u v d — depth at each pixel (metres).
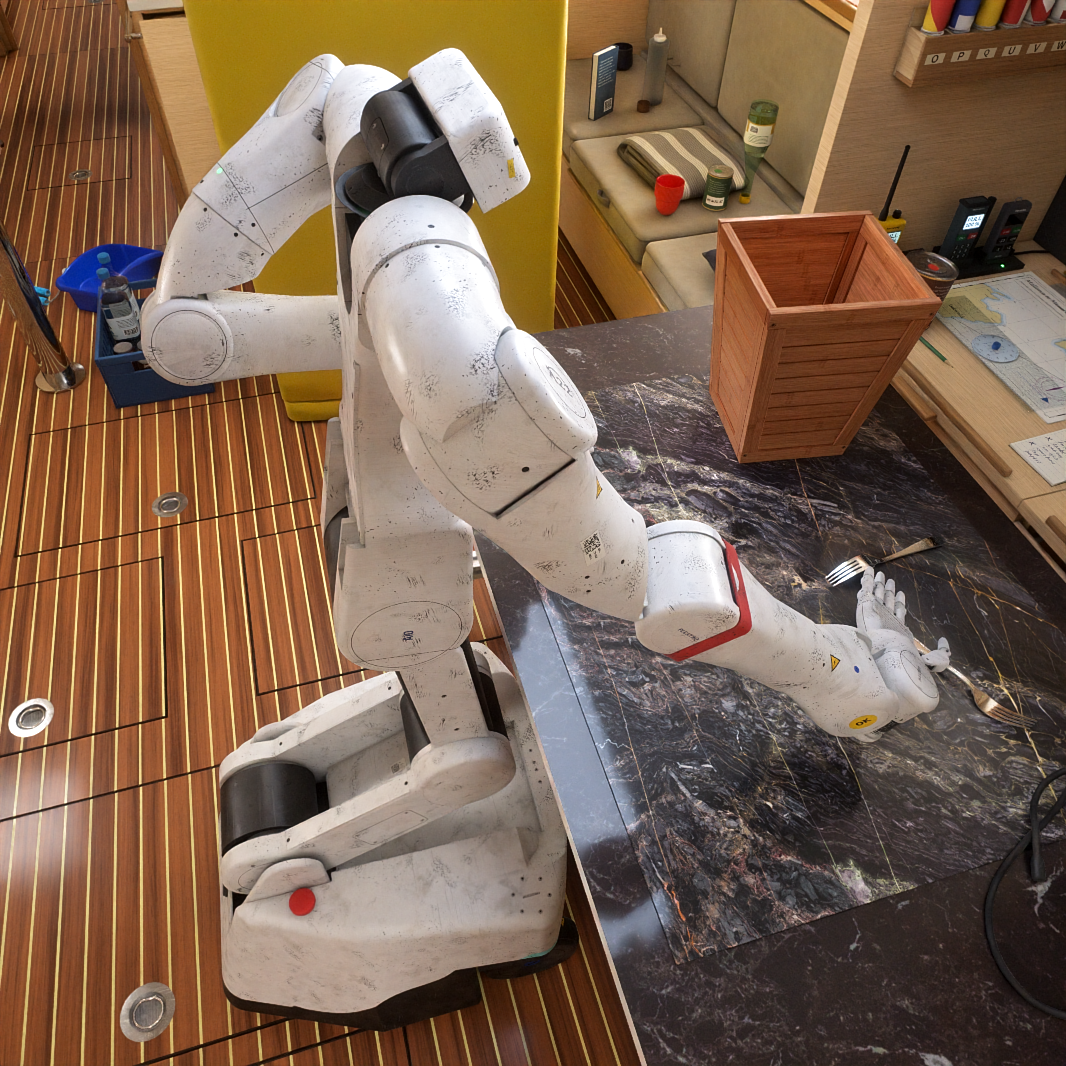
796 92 2.490
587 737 1.059
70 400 2.679
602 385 1.508
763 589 0.789
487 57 1.910
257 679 2.031
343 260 0.756
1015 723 1.058
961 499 1.339
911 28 1.450
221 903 1.559
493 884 1.361
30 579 2.215
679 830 0.981
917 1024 0.857
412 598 0.913
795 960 0.894
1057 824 0.993
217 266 0.826
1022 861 0.966
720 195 2.537
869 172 1.659
